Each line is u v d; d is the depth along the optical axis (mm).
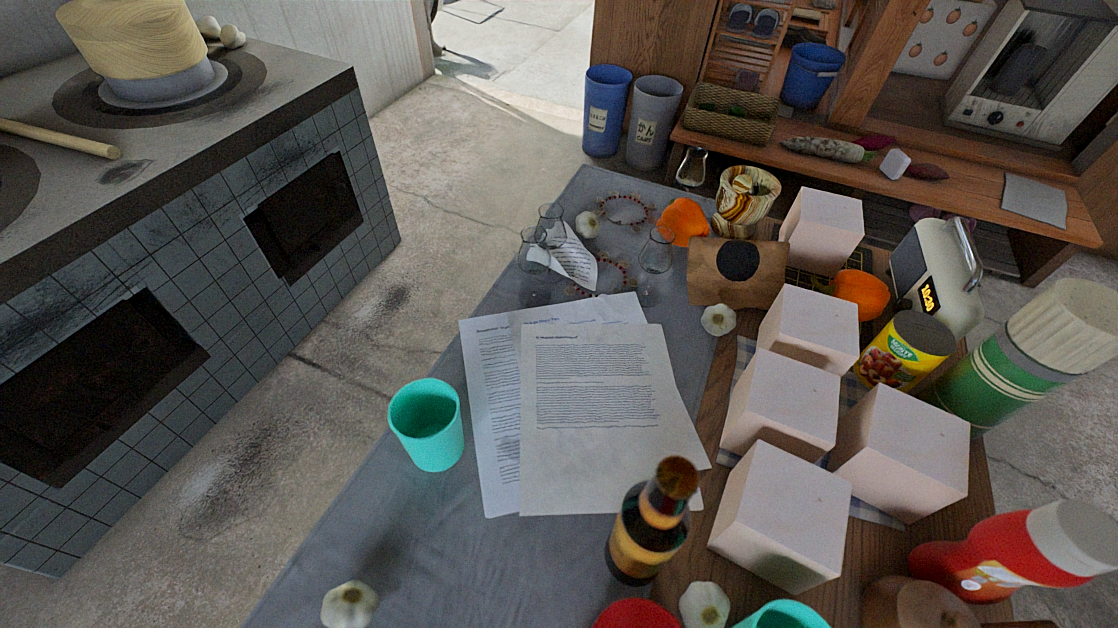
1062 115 1893
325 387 1422
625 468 576
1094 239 1641
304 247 1392
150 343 1038
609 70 2164
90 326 947
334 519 525
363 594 457
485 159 2249
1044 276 1799
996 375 533
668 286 781
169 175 1001
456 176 2150
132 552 1117
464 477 562
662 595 494
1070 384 1559
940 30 2237
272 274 1333
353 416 1366
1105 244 1958
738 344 712
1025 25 1926
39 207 898
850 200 792
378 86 2419
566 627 470
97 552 1114
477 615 473
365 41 2247
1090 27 1814
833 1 3070
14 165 977
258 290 1307
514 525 529
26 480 947
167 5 1105
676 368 676
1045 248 1796
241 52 1369
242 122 1126
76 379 956
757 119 2079
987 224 2044
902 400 547
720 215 846
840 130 2054
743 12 2119
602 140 2222
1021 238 1951
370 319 1597
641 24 2073
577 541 522
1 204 898
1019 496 1305
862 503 565
